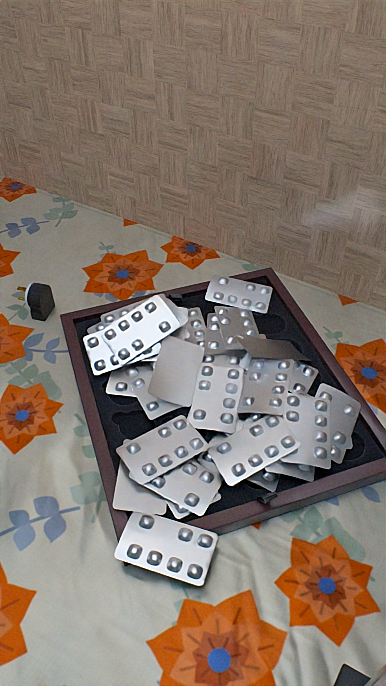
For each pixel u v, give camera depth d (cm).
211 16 72.7
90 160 101.9
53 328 85.7
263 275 90.7
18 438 71.4
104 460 66.4
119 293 91.3
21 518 63.6
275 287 88.5
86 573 59.1
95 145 98.8
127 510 61.3
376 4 61.4
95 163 101.7
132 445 66.1
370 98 68.6
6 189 115.2
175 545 58.8
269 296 87.7
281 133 78.2
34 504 64.8
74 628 55.1
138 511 61.4
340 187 78.6
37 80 96.3
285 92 74.0
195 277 94.1
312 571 59.0
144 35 79.7
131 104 88.9
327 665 52.4
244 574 58.9
